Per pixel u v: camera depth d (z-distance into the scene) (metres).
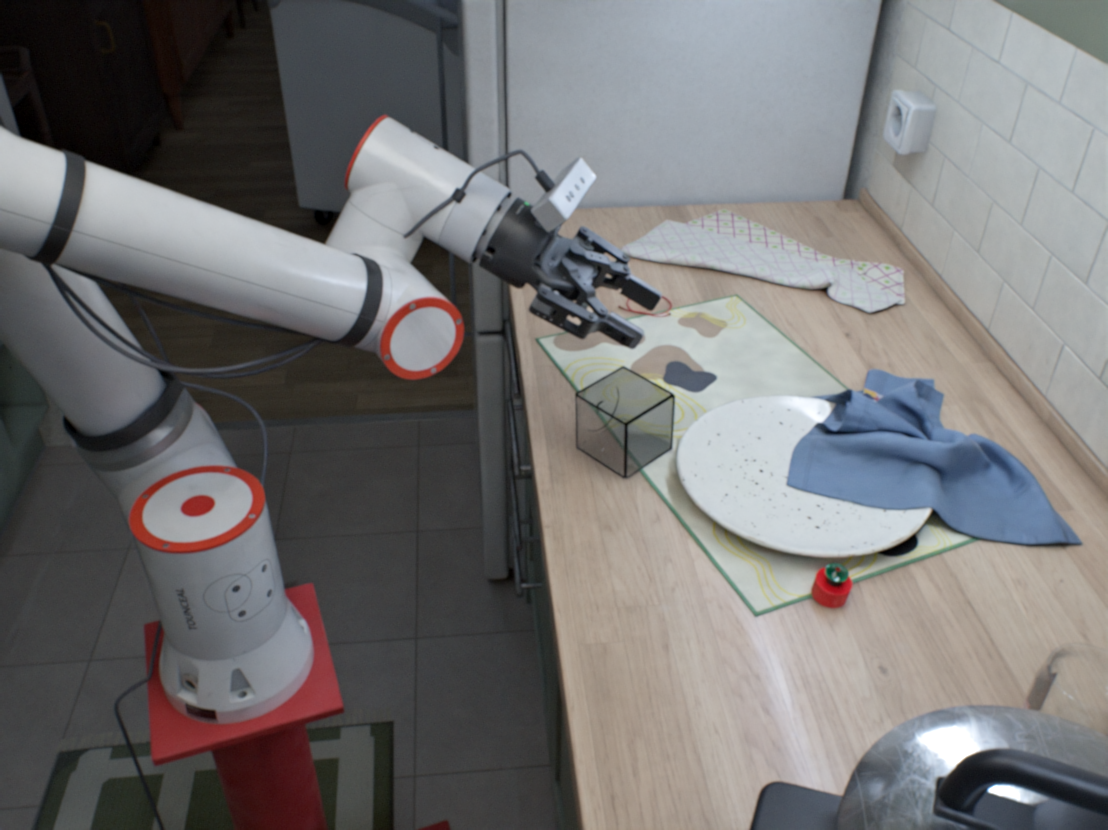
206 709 0.951
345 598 2.183
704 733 0.829
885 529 1.007
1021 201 1.217
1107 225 1.061
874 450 1.088
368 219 0.924
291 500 2.443
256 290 0.775
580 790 0.785
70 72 3.508
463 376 2.888
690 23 1.517
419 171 0.912
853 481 1.075
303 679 1.001
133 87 3.830
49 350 0.852
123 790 1.795
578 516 1.044
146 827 1.738
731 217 1.634
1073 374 1.131
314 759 1.850
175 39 4.207
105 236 0.694
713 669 0.883
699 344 1.316
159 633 1.014
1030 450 1.142
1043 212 1.173
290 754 1.066
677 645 0.905
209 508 0.893
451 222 0.918
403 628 2.115
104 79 3.535
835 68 1.580
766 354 1.298
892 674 0.881
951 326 1.363
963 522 1.031
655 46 1.532
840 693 0.863
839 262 1.497
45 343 0.847
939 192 1.422
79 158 0.693
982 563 0.994
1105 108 1.053
